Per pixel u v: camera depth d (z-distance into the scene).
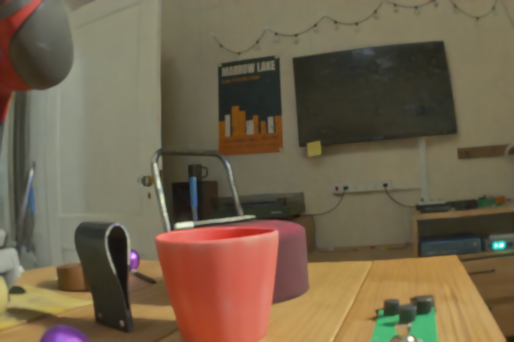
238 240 0.311
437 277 0.498
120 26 2.086
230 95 2.599
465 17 2.115
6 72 0.346
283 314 0.416
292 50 2.475
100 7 2.149
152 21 1.988
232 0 2.631
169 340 0.343
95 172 2.100
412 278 0.514
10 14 0.283
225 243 0.307
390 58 2.186
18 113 3.349
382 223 2.255
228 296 0.310
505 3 2.022
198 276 0.307
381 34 2.292
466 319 0.320
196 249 0.305
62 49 0.361
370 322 0.360
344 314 0.398
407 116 2.146
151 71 1.970
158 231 1.915
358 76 2.246
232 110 2.591
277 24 2.515
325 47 2.406
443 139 2.155
